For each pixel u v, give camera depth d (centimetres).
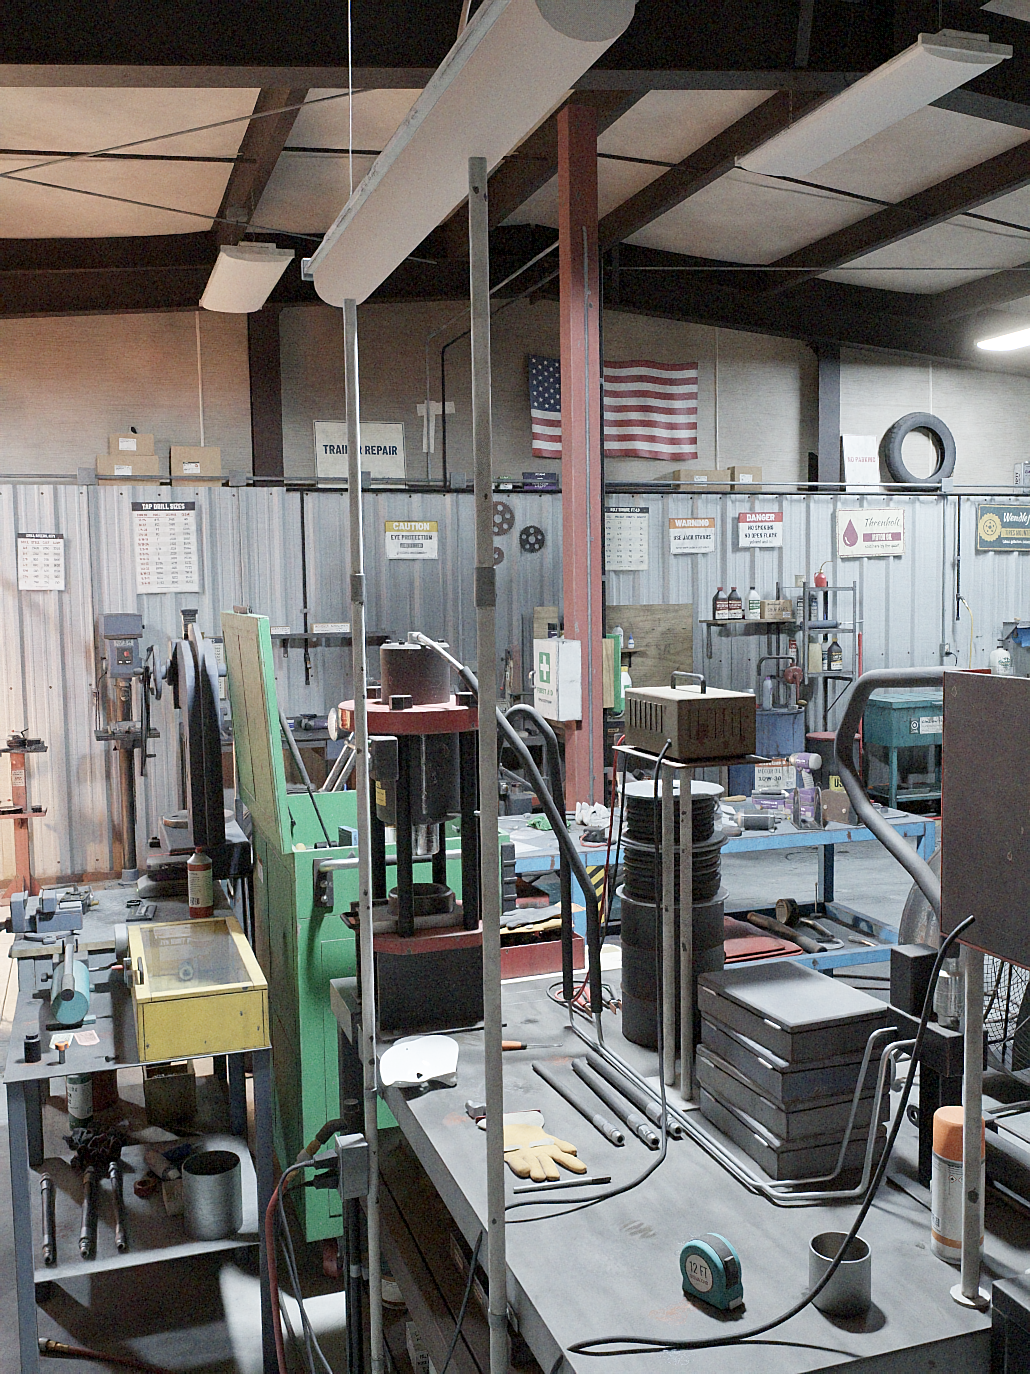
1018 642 981.8
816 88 480.3
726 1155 196.5
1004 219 767.6
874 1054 193.5
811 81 471.8
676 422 902.6
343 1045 287.9
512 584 862.4
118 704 748.3
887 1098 196.2
